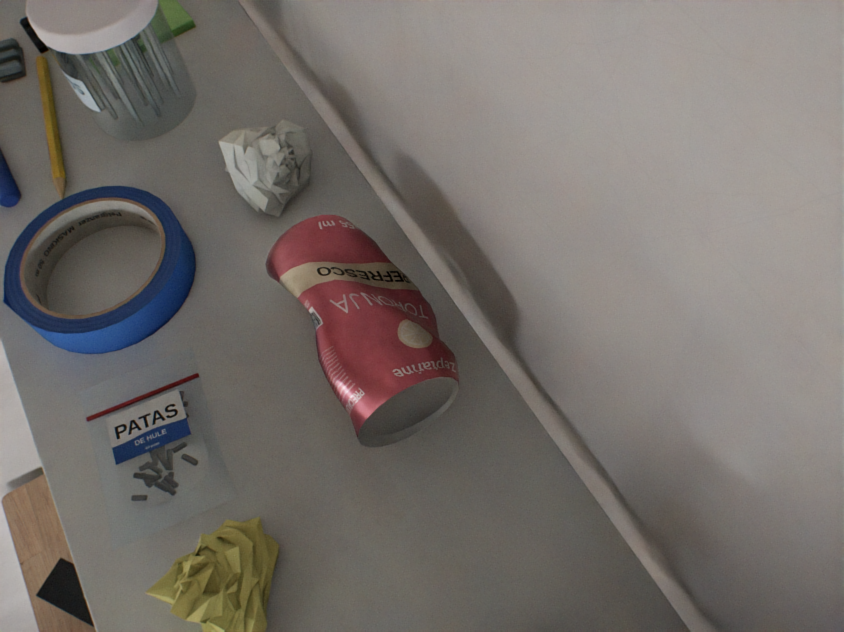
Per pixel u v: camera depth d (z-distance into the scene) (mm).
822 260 157
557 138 235
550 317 318
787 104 145
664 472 289
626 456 318
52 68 512
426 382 331
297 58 513
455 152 324
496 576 330
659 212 203
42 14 409
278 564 338
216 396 382
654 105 182
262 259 422
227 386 384
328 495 353
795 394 188
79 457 370
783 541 231
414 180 402
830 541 207
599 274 255
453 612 324
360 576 334
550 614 321
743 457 228
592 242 248
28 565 1156
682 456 267
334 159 455
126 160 466
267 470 361
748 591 273
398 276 378
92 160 468
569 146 230
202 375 388
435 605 325
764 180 161
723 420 228
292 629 324
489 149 288
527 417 366
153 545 346
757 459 221
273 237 429
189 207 444
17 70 504
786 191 156
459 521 343
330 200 440
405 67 328
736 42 149
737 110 158
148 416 369
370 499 350
